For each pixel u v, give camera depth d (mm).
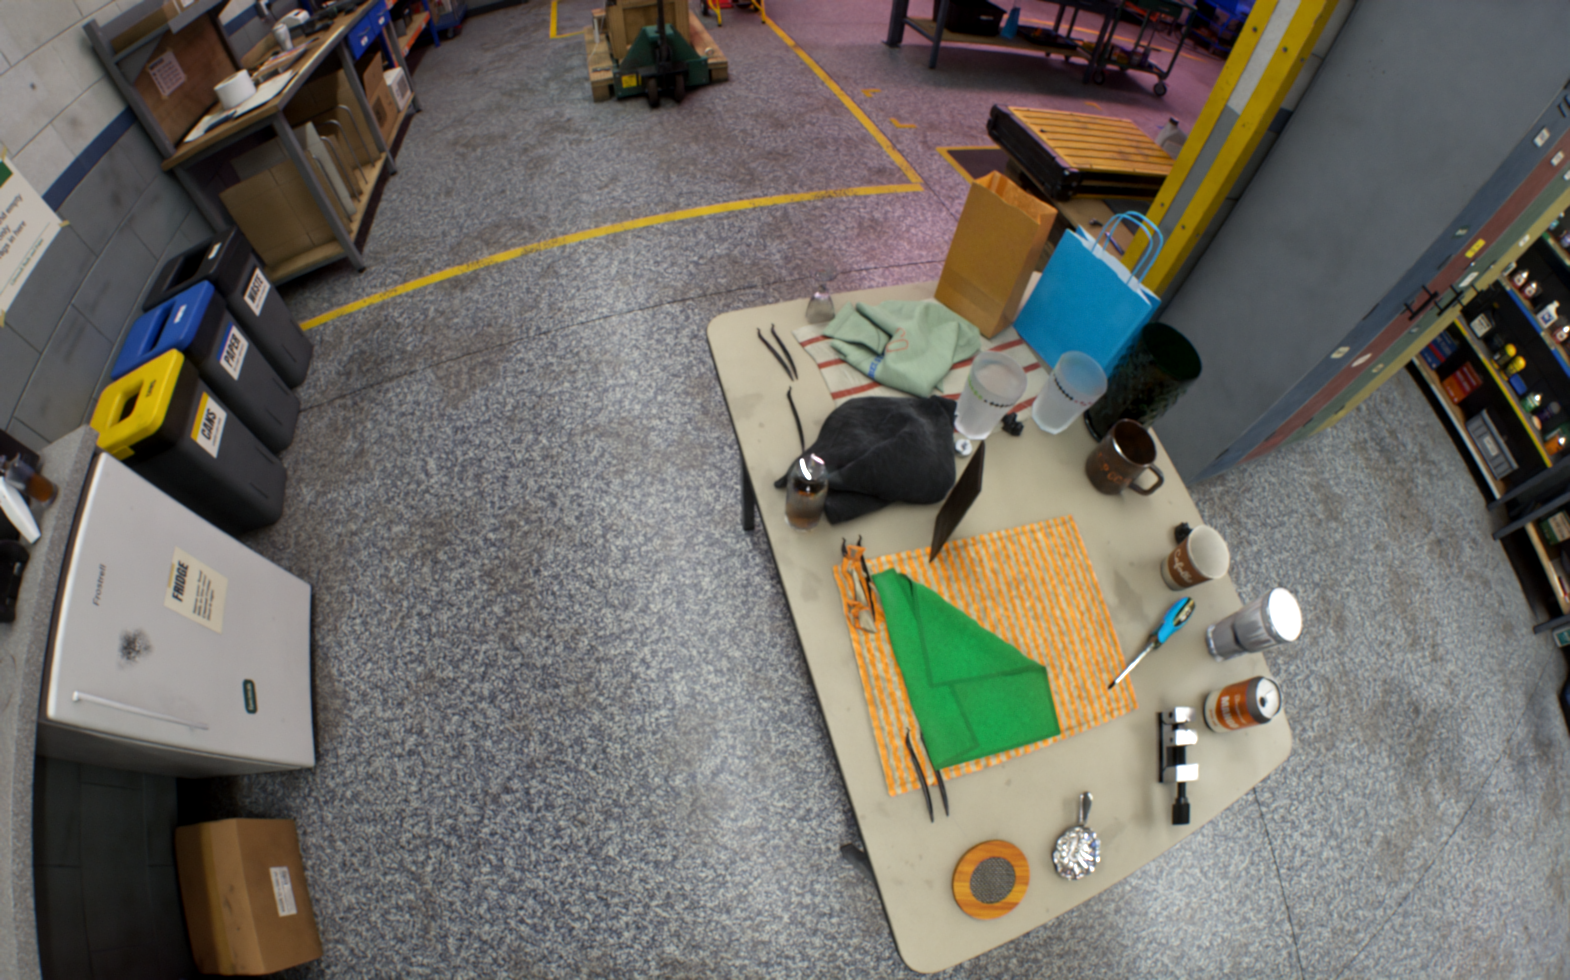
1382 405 1976
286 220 1763
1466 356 1870
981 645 686
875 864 575
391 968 964
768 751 1307
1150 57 4102
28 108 565
